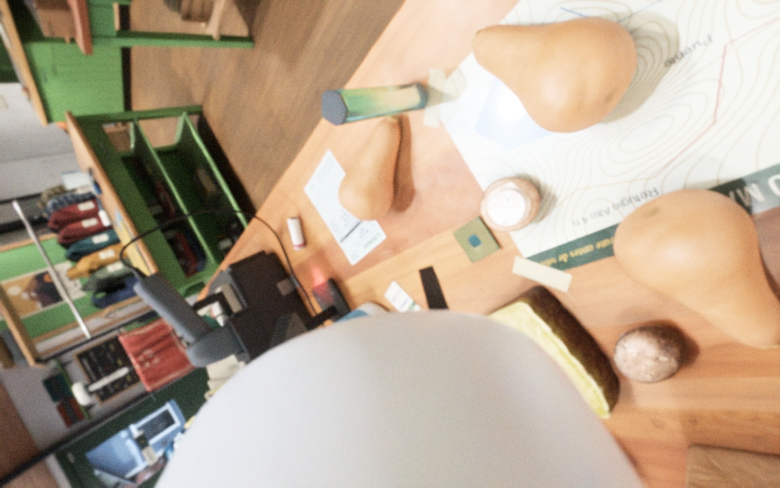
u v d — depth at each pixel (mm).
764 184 201
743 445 260
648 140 230
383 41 342
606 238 270
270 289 666
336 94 257
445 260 395
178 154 3078
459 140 325
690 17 197
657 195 238
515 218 276
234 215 2660
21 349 2260
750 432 253
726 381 252
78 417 3855
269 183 2445
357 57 1485
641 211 217
